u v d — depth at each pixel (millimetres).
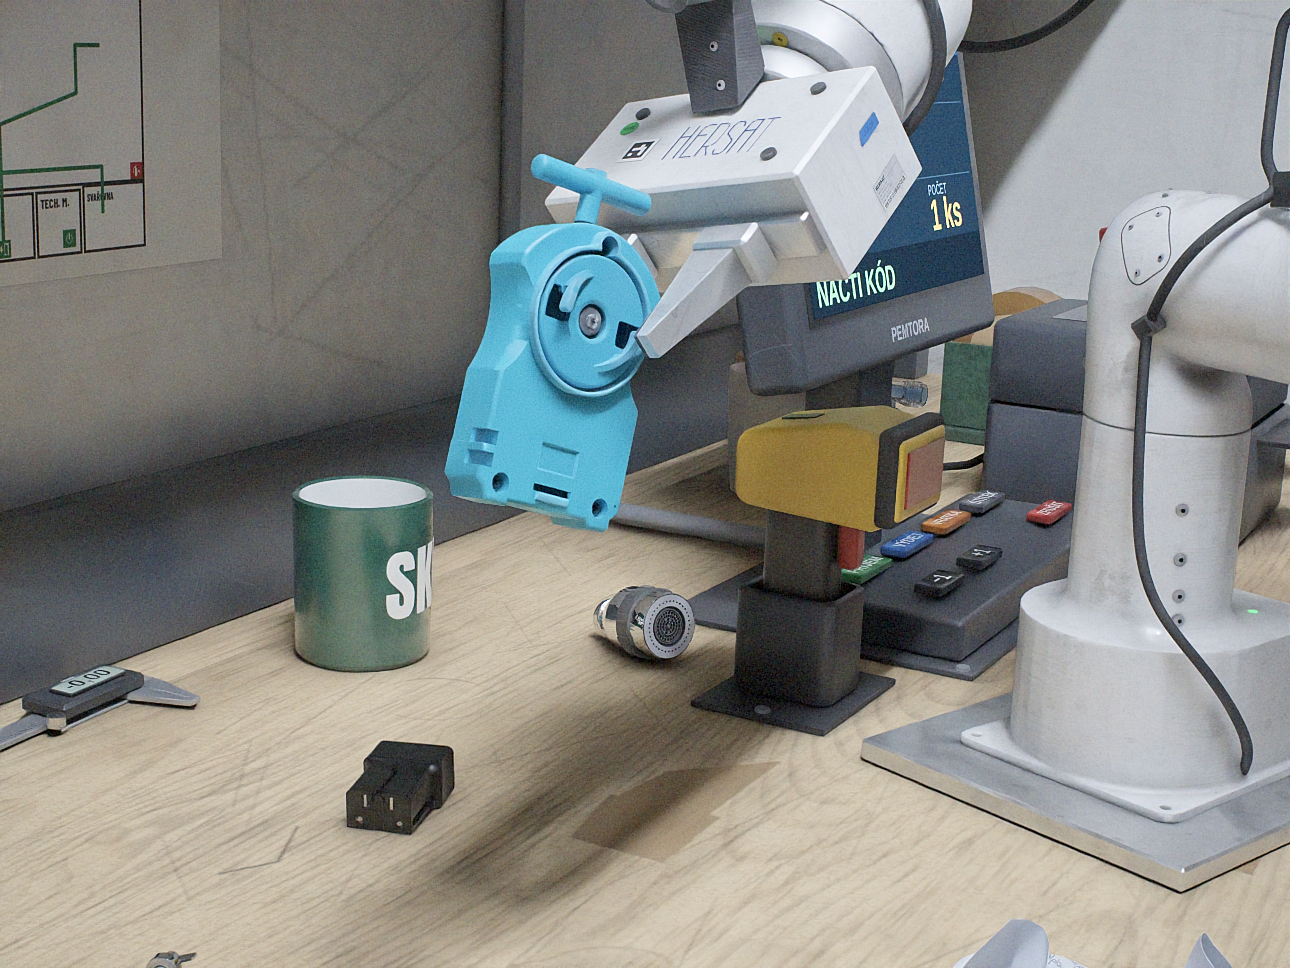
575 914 789
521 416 626
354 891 802
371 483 1117
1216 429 880
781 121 669
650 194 678
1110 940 784
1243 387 899
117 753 939
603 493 651
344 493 1115
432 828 867
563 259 629
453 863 832
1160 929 795
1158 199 887
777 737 996
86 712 986
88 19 1020
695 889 817
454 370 1376
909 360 2032
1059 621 921
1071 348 1412
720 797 915
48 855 823
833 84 672
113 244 1061
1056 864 855
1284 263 807
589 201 651
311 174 1204
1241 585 1310
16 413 1019
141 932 758
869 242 667
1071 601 931
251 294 1171
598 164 714
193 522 1105
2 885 793
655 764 953
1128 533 896
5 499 1021
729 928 782
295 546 1071
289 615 1164
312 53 1188
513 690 1050
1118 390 890
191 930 762
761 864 844
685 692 1058
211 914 776
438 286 1343
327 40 1198
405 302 1312
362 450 1237
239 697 1022
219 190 1130
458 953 752
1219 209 855
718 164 666
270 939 757
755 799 915
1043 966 657
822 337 1135
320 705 1016
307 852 837
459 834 862
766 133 667
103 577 1047
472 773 933
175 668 1063
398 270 1299
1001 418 1450
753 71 694
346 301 1254
